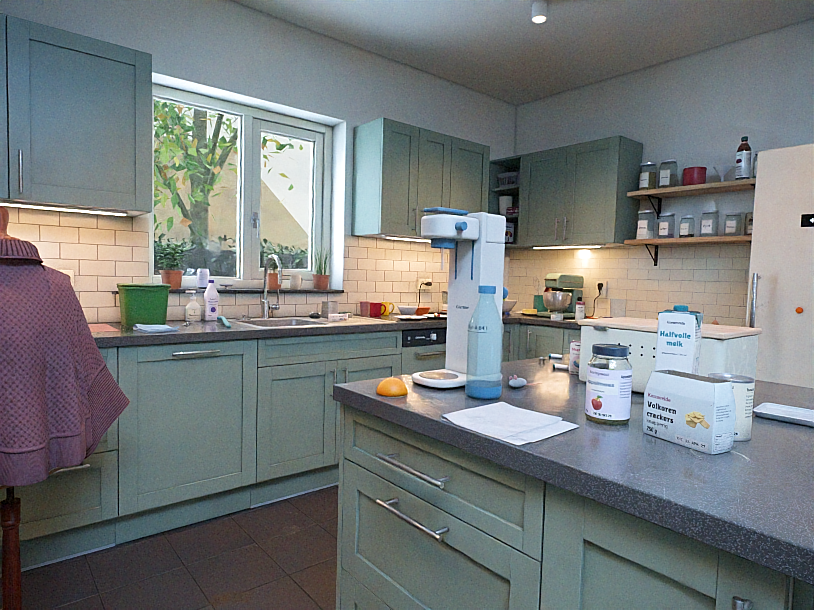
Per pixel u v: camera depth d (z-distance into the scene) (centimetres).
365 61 348.3
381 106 359.0
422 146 341.9
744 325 317.5
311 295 332.4
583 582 79.7
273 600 186.7
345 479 130.3
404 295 381.9
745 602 61.1
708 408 85.1
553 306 378.7
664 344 102.5
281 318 307.1
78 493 205.5
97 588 190.9
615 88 380.3
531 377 147.0
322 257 356.6
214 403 238.0
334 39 332.2
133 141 233.9
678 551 68.0
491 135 432.3
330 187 356.0
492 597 94.1
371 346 293.2
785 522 61.3
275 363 255.3
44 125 212.7
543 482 84.2
